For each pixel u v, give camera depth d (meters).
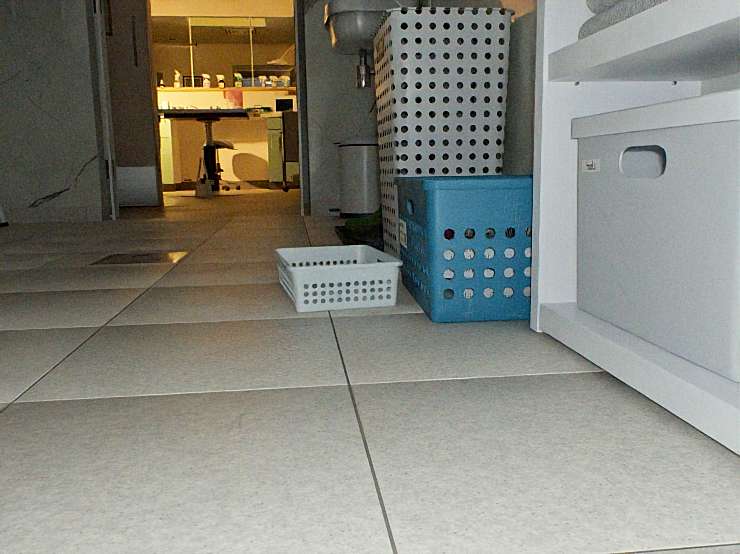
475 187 0.975
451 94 1.445
